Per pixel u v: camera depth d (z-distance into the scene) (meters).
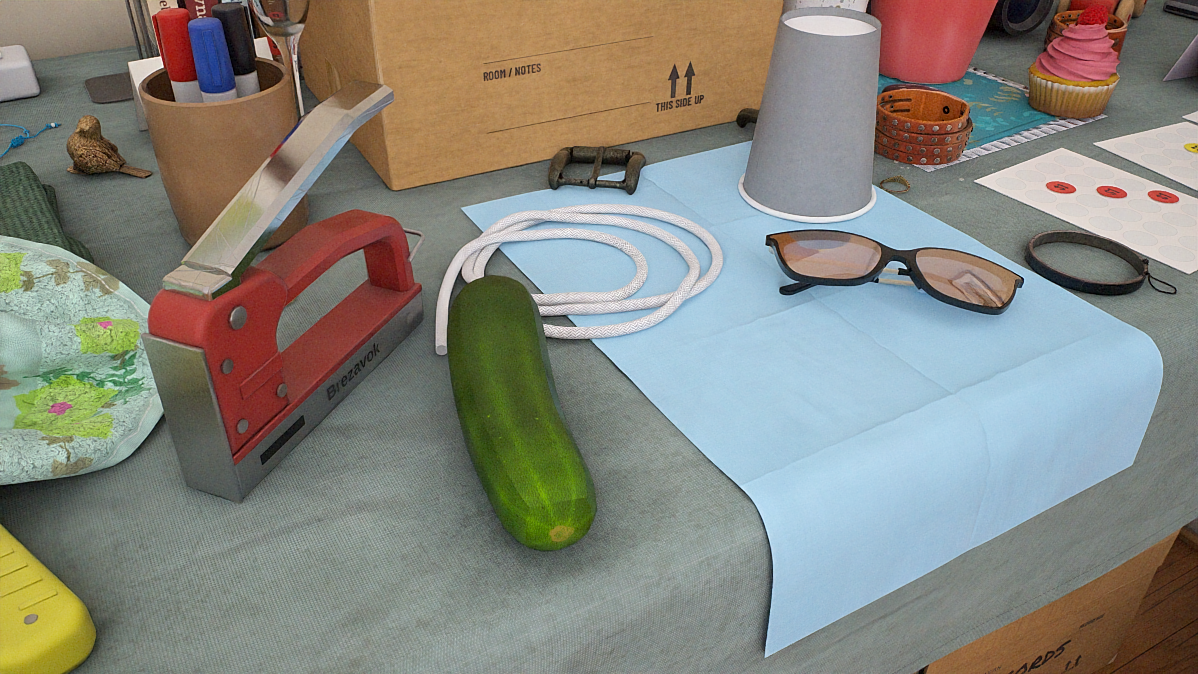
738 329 0.522
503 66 0.646
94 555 0.389
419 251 0.591
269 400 0.415
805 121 0.593
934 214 0.634
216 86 0.533
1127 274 0.572
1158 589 1.339
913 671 0.559
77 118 0.760
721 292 0.551
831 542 0.429
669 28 0.691
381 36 0.599
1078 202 0.647
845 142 0.598
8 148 0.703
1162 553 1.119
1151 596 1.328
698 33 0.704
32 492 0.418
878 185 0.669
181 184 0.554
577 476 0.372
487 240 0.577
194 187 0.552
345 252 0.447
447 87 0.636
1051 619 1.080
